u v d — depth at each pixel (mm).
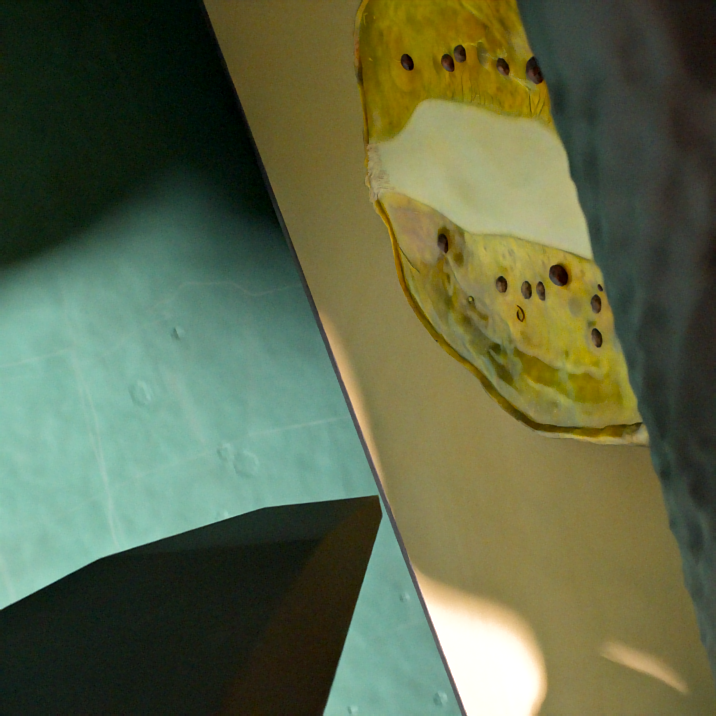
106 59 214
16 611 100
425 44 149
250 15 185
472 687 191
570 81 70
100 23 214
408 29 150
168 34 218
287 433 216
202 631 86
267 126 191
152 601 94
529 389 149
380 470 195
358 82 162
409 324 174
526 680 177
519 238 144
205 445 211
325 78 172
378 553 218
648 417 76
